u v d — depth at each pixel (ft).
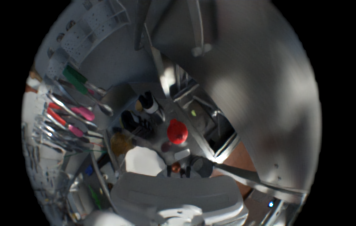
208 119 2.592
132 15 0.686
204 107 2.586
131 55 1.374
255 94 0.255
